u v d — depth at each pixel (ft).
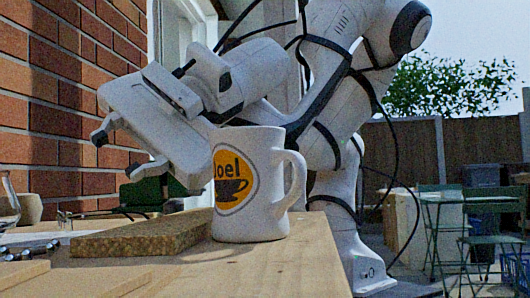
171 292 0.861
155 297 0.828
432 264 12.222
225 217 1.527
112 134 4.522
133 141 5.045
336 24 2.518
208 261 1.185
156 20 5.825
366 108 3.268
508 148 23.690
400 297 3.127
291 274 0.977
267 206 1.527
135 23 5.292
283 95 5.406
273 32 5.488
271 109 2.378
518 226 21.614
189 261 1.198
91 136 1.849
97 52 4.285
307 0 14.188
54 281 0.788
